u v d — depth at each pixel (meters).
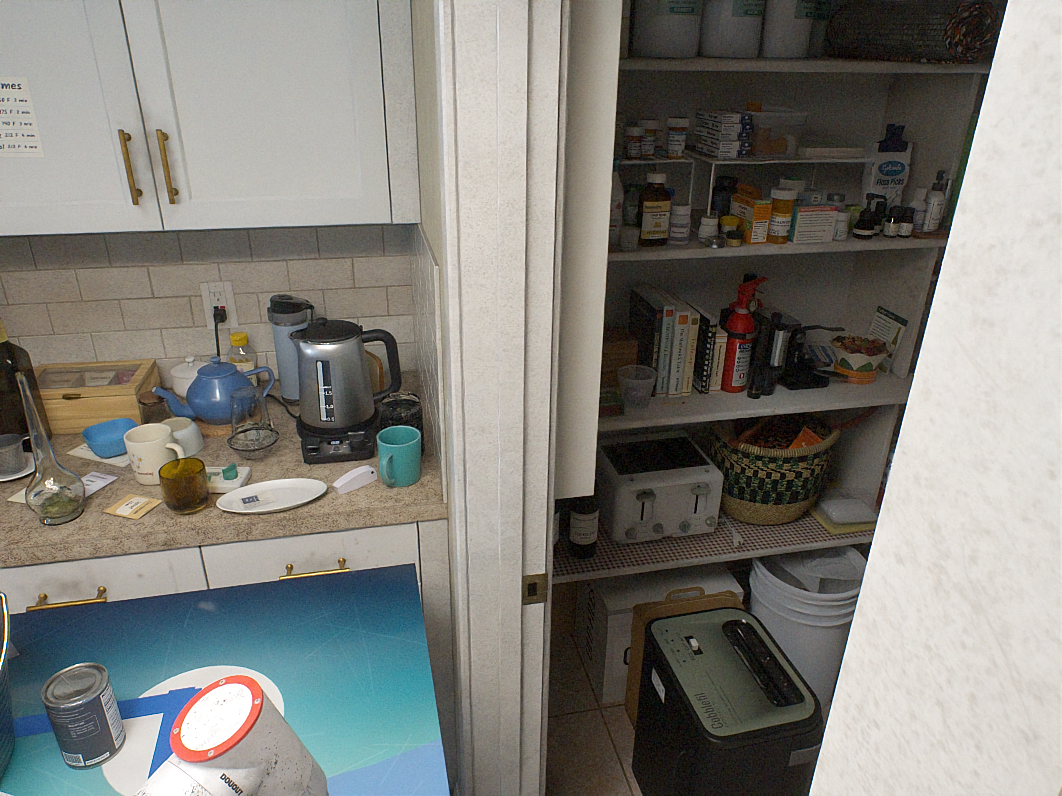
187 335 1.845
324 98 1.410
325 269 1.851
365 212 1.504
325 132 1.434
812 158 1.717
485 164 0.927
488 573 1.191
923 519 0.157
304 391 1.618
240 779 0.629
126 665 1.157
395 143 1.460
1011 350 0.132
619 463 2.102
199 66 1.345
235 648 1.192
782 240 1.677
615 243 1.646
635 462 2.049
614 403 1.776
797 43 1.643
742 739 1.517
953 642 0.151
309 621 1.249
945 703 0.155
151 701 1.096
